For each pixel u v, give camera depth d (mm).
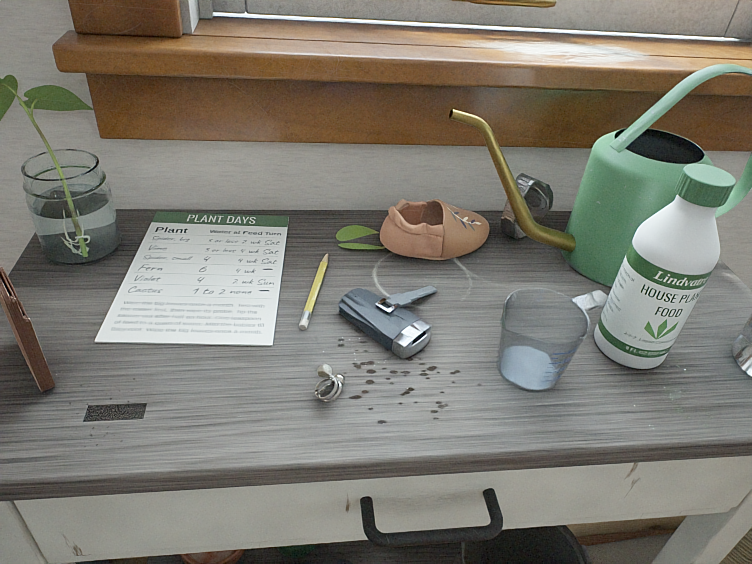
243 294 518
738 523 557
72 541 440
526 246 619
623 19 656
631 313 455
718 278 598
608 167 522
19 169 603
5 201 623
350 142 611
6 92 541
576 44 617
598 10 646
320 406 426
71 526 428
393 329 476
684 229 412
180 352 458
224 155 621
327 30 587
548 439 417
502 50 577
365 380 449
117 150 603
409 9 622
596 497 493
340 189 662
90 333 467
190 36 536
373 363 464
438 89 587
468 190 683
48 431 391
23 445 381
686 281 422
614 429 429
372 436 408
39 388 419
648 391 463
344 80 537
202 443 393
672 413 446
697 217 408
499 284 562
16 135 581
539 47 597
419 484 448
